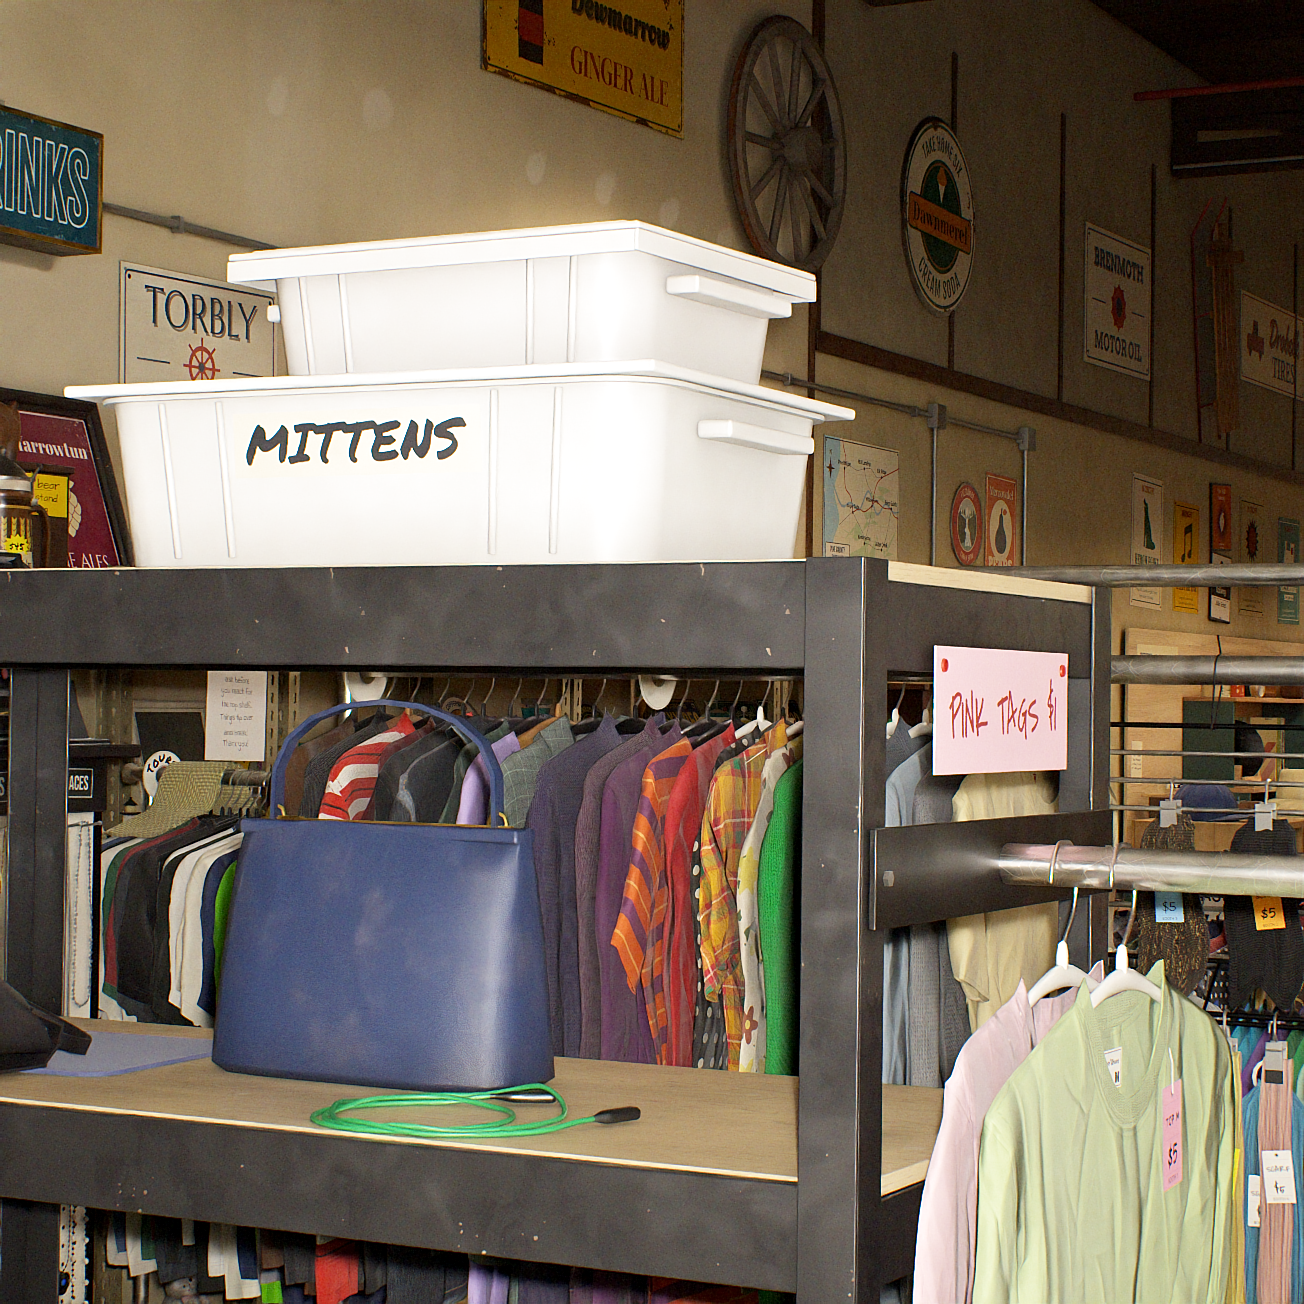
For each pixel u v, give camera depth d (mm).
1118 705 12468
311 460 1938
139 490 2008
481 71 7676
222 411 1968
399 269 1953
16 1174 1940
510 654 1764
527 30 7880
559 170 8055
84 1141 1913
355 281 1973
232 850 4597
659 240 1866
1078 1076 1707
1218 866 1761
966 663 1782
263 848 2134
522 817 3204
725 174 8998
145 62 6387
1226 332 13539
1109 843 2023
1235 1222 2915
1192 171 13046
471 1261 3232
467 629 1779
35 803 2507
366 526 1922
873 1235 1664
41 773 2505
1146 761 12705
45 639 1939
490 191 7720
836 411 2063
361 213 7162
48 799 2500
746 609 1687
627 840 3130
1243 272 14170
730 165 8979
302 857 2112
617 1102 1981
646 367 1801
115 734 6194
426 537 1901
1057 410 11708
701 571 1702
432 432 1892
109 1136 1903
